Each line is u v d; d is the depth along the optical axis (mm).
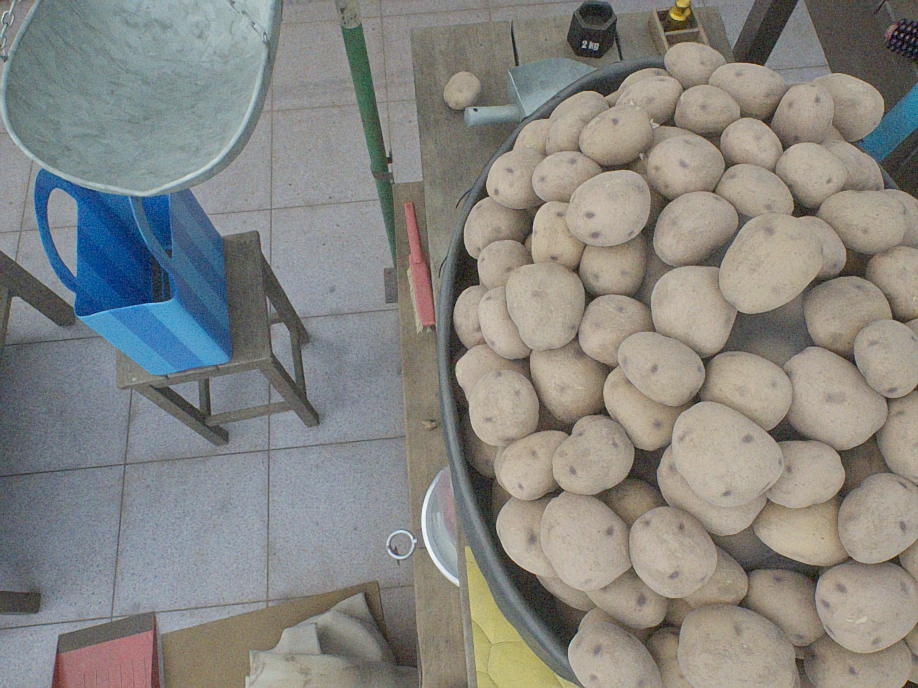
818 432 518
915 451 493
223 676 1708
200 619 1761
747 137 620
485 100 1216
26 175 2276
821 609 511
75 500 1876
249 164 2289
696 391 527
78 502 1874
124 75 1070
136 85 1072
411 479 1293
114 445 1933
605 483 542
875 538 486
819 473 504
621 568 528
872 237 569
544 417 635
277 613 1762
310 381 2002
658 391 520
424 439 1322
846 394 510
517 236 704
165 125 1013
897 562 542
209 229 1440
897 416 509
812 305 546
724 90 693
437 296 1072
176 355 1345
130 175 913
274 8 926
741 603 557
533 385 649
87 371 2016
